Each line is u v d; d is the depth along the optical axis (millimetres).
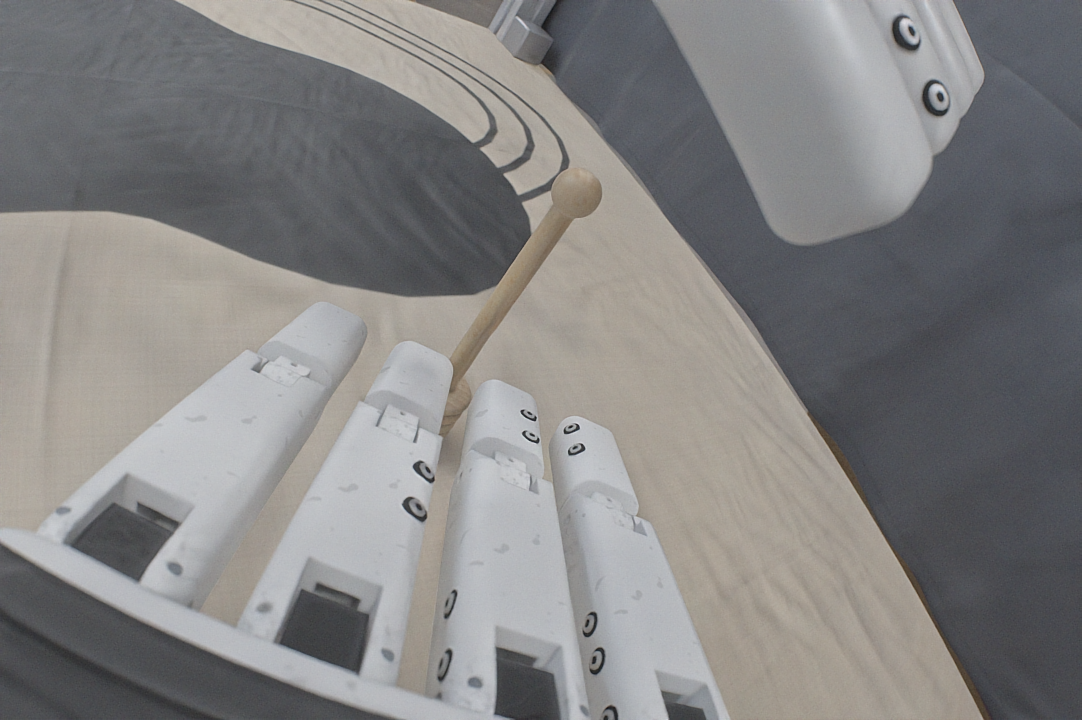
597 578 75
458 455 199
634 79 493
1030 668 252
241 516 54
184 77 254
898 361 328
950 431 300
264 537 144
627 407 267
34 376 131
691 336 348
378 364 206
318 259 223
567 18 564
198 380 162
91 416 135
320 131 284
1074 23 212
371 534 58
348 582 52
